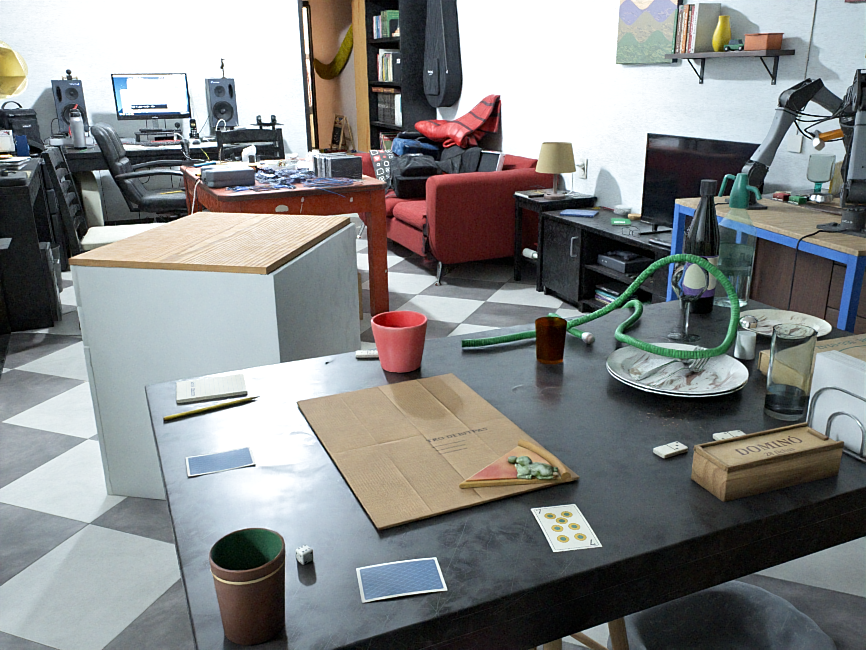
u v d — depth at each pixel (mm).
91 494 2483
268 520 981
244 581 739
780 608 1745
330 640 775
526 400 1322
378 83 6851
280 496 1036
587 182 4671
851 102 2282
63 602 1985
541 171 4435
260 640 770
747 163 2711
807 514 1009
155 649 1818
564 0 4636
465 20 5836
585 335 1581
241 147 5132
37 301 4047
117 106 5957
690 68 3760
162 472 1105
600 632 1848
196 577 875
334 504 1015
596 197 4582
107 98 6326
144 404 2336
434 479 1059
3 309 3923
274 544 798
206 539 944
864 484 1049
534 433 1202
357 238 6160
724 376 1378
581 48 4544
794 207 2687
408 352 1428
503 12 5307
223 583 745
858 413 1111
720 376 1385
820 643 1639
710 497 1020
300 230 2581
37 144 5354
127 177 4952
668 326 1685
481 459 1111
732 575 1041
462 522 970
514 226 4875
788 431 1098
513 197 4727
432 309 4322
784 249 2895
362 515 989
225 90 6340
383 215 4003
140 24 6270
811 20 3120
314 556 908
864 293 2612
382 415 1257
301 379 1425
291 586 856
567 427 1221
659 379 1342
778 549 1065
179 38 6412
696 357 1418
